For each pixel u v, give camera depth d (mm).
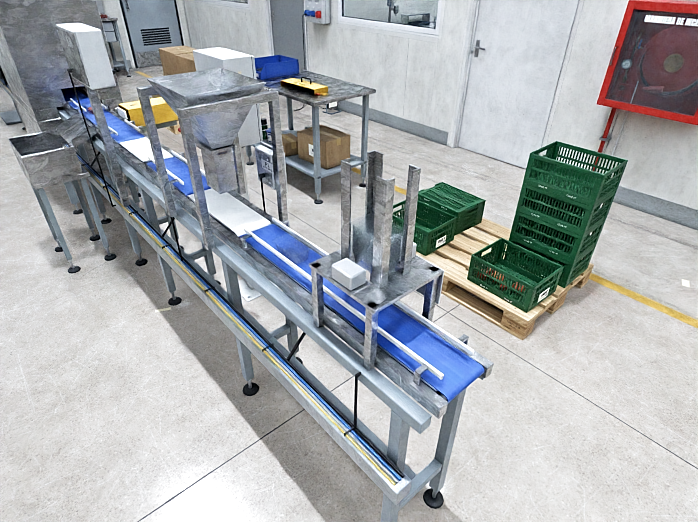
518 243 2875
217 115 1565
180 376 2222
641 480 1794
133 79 7556
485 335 2479
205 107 1453
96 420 2008
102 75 2040
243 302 2701
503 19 4056
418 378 1100
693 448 1914
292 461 1851
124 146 2487
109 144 2313
